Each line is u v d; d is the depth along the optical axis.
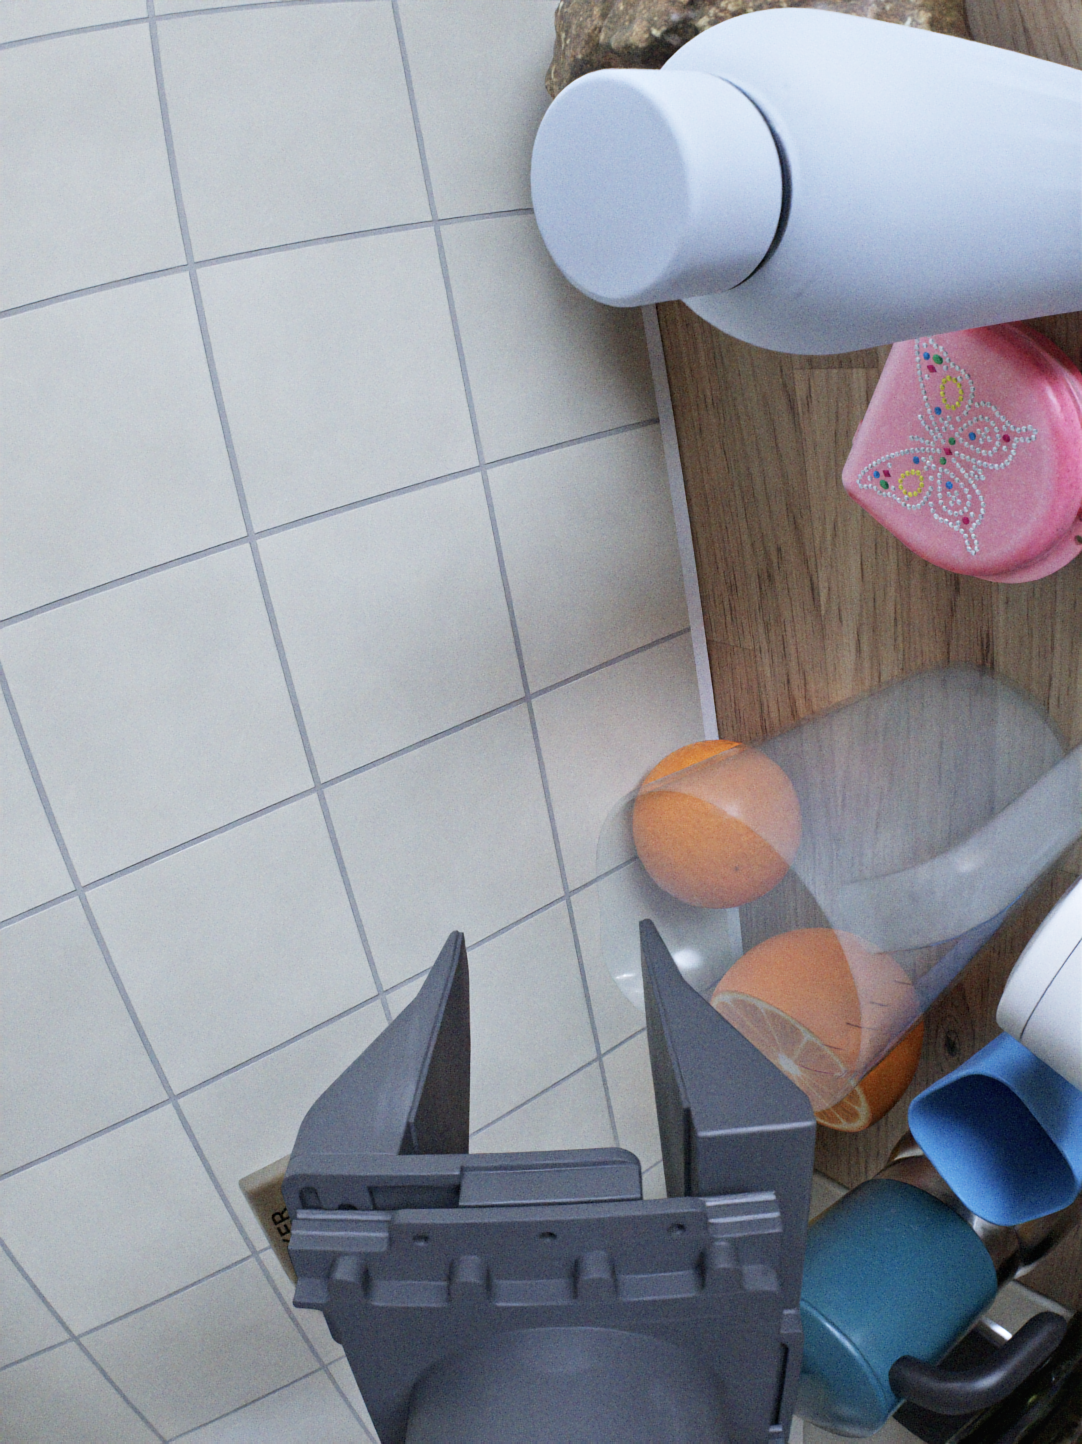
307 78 0.341
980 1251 0.359
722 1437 0.143
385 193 0.371
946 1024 0.461
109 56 0.296
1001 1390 0.291
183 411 0.347
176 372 0.342
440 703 0.432
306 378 0.371
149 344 0.334
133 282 0.325
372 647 0.409
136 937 0.373
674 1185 0.201
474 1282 0.151
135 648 0.354
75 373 0.321
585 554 0.460
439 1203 0.169
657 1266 0.156
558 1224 0.153
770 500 0.442
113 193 0.313
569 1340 0.151
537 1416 0.136
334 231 0.364
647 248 0.155
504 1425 0.135
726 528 0.470
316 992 0.424
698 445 0.465
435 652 0.426
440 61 0.370
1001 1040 0.337
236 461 0.362
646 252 0.156
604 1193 0.159
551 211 0.169
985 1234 0.365
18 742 0.335
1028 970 0.233
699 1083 0.183
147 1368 0.402
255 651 0.381
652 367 0.461
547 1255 0.156
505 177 0.399
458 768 0.444
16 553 0.323
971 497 0.322
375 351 0.384
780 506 0.439
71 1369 0.378
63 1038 0.361
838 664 0.445
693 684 0.514
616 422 0.456
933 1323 0.337
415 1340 0.156
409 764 0.429
